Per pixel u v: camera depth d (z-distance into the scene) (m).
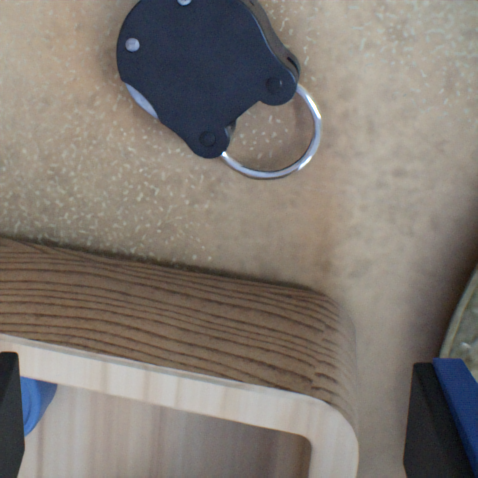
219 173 0.240
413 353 0.239
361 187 0.231
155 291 0.229
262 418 0.188
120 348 0.199
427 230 0.229
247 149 0.236
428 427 0.089
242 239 0.243
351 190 0.232
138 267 0.243
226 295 0.230
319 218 0.236
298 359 0.199
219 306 0.223
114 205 0.251
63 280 0.231
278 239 0.241
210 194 0.242
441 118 0.221
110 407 0.258
